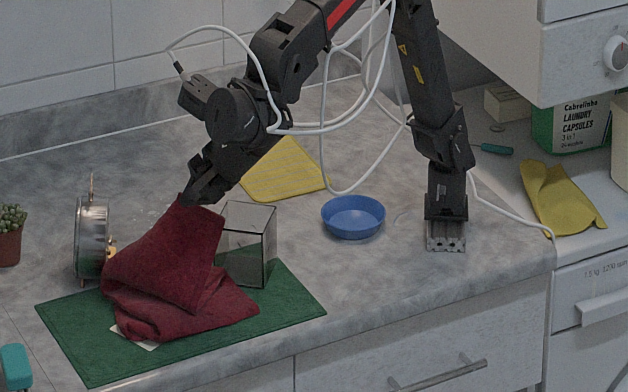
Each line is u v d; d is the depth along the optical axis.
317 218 2.739
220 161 2.362
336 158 2.907
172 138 2.929
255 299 2.530
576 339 2.893
